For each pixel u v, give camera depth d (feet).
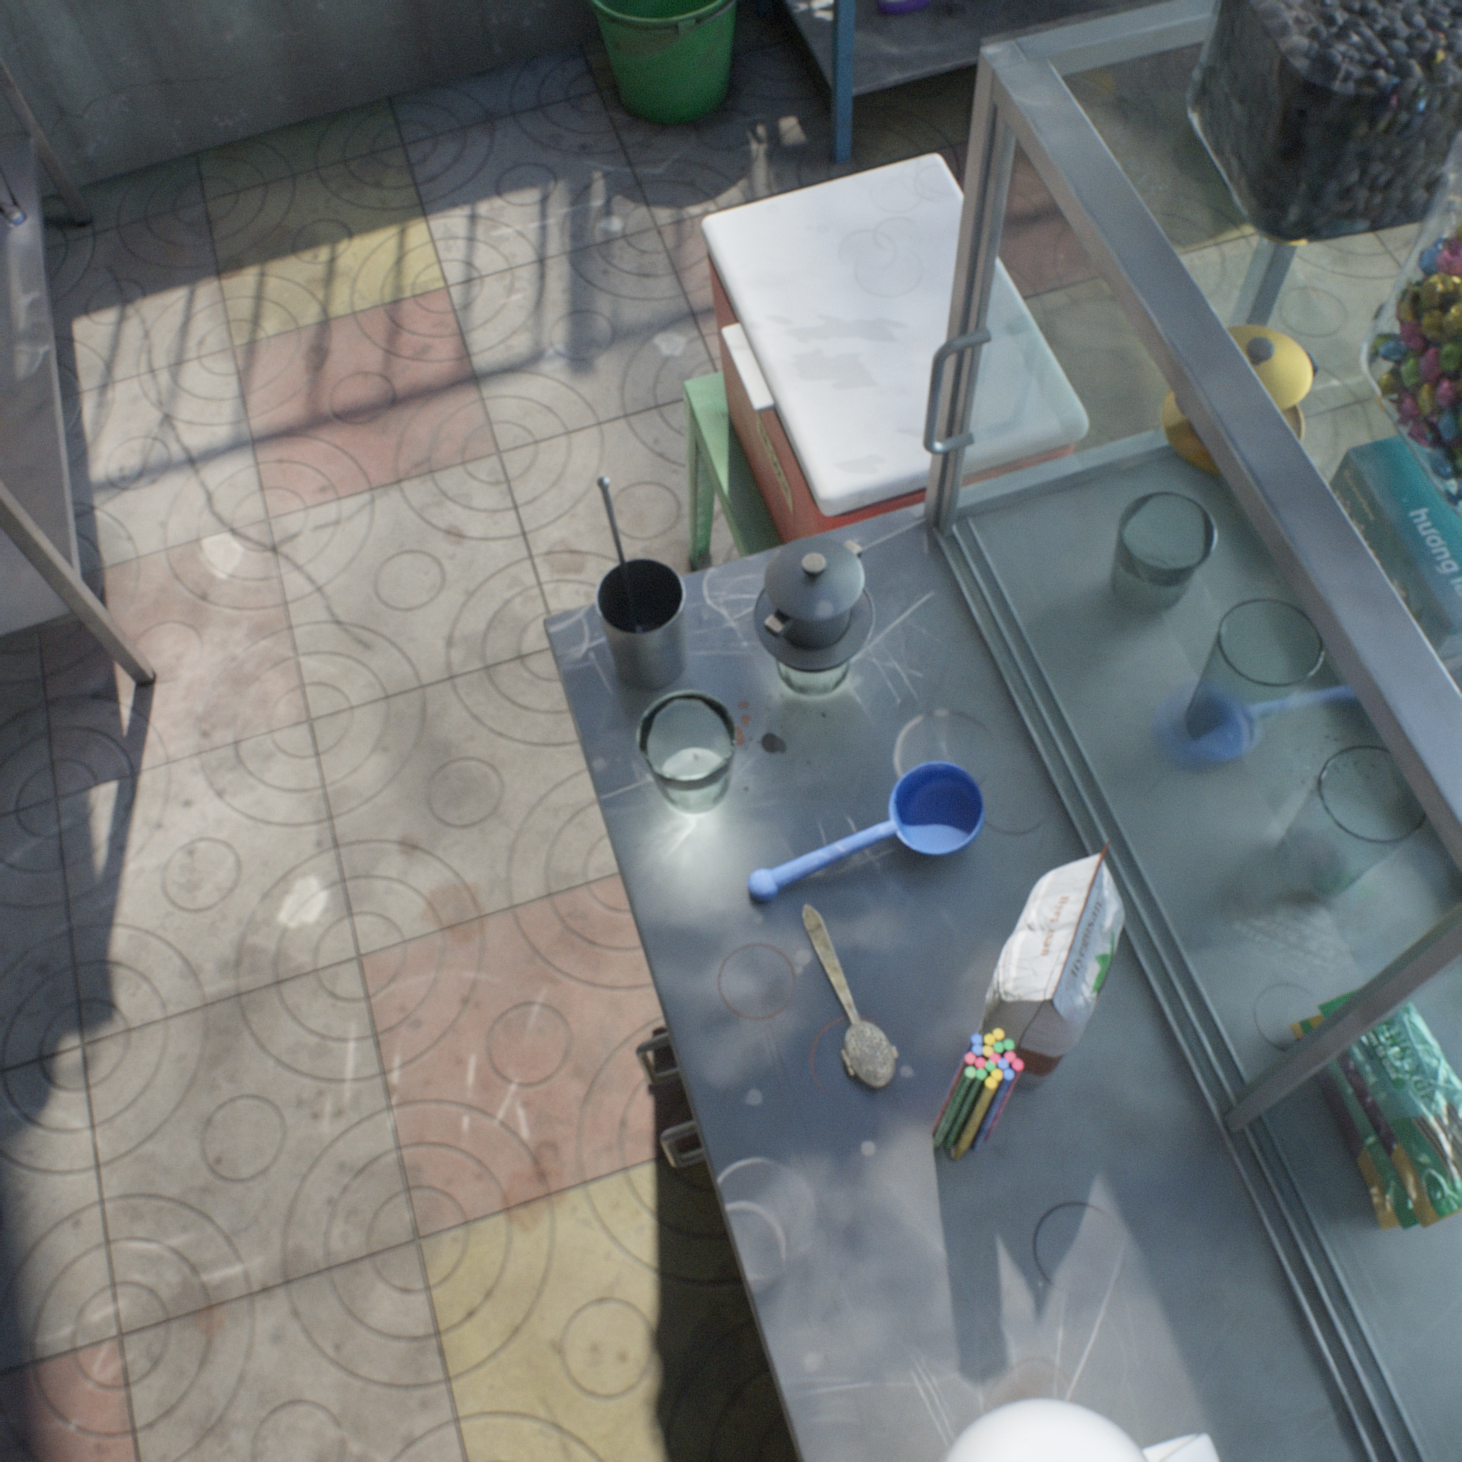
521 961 6.421
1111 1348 3.047
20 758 7.062
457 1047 6.261
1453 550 2.711
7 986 6.522
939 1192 3.214
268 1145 6.120
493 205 8.585
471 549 7.459
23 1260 5.958
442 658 7.169
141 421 7.997
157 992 6.464
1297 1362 3.008
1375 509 2.791
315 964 6.477
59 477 6.925
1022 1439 2.445
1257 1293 3.076
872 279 4.954
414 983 6.406
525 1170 6.005
